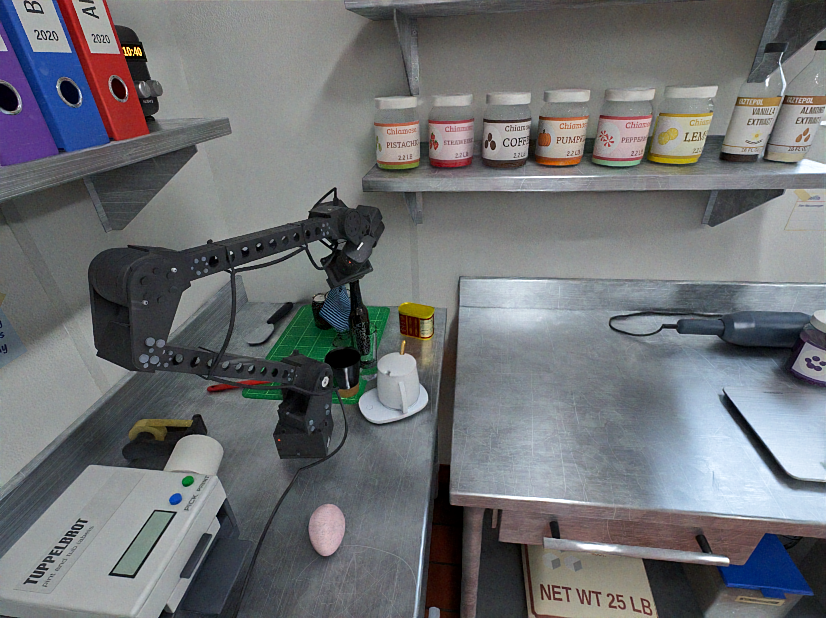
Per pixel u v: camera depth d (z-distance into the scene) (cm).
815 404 88.5
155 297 47.3
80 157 51.6
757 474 76.5
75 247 81.5
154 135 63.7
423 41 100.5
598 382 99.9
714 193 109.3
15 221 70.2
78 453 80.5
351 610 60.1
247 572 64.7
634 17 93.2
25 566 52.5
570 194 114.3
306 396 85.5
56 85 48.9
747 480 75.6
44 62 47.4
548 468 79.5
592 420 89.5
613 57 97.4
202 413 96.3
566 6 89.0
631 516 73.0
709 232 114.7
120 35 71.3
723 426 86.6
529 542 83.9
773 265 117.1
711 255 117.8
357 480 78.9
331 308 107.6
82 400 83.9
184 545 56.0
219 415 95.5
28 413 73.5
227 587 57.6
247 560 66.8
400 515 72.4
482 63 101.3
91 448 83.4
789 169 84.5
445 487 179.4
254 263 138.1
